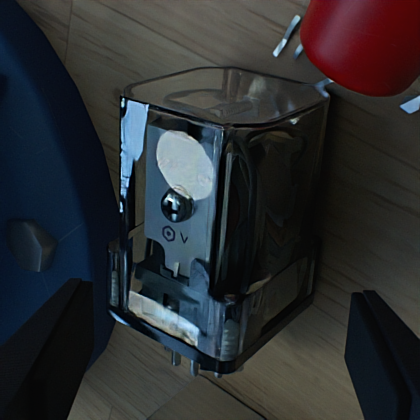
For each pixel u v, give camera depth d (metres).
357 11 0.101
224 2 0.148
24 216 0.187
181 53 0.161
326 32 0.107
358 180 0.143
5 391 0.079
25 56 0.180
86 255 0.189
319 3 0.108
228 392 0.192
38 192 0.184
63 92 0.184
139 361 0.214
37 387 0.084
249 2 0.144
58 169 0.181
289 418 0.181
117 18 0.170
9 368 0.084
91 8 0.174
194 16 0.155
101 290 0.198
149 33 0.165
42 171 0.182
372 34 0.102
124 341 0.215
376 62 0.105
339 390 0.166
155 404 0.217
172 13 0.158
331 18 0.105
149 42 0.166
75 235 0.186
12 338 0.092
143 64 0.169
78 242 0.187
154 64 0.167
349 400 0.165
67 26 0.182
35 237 0.184
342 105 0.139
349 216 0.147
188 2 0.154
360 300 0.110
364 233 0.146
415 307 0.145
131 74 0.173
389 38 0.102
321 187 0.149
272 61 0.146
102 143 0.189
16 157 0.182
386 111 0.134
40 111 0.178
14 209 0.189
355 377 0.108
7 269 0.203
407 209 0.138
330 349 0.164
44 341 0.091
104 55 0.177
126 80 0.175
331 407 0.170
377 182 0.140
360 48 0.104
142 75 0.171
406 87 0.112
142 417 0.224
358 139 0.140
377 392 0.093
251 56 0.149
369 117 0.136
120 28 0.170
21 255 0.191
